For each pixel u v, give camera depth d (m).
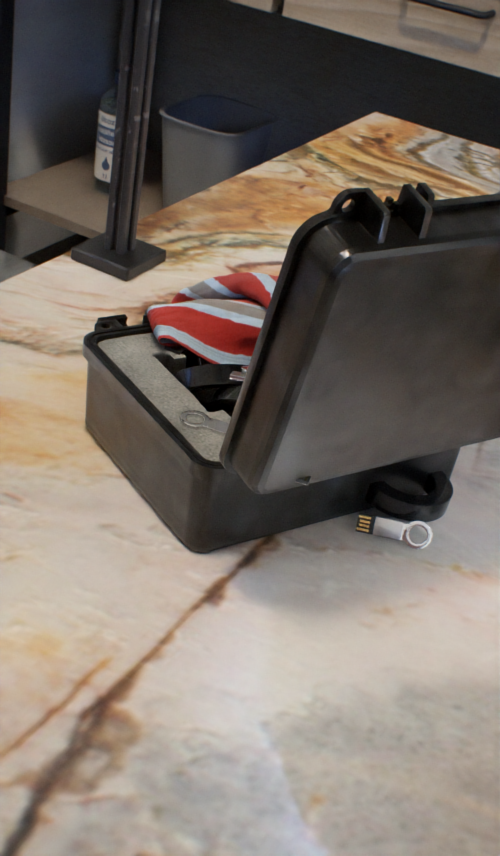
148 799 0.535
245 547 0.704
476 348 0.624
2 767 0.538
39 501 0.712
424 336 0.592
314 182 1.264
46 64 2.469
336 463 0.635
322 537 0.724
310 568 0.696
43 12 2.397
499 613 0.687
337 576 0.693
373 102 2.378
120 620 0.633
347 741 0.583
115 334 0.766
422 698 0.617
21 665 0.594
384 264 0.535
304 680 0.615
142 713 0.579
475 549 0.737
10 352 0.859
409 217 0.549
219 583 0.672
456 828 0.548
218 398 0.715
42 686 0.584
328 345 0.556
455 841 0.541
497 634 0.670
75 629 0.622
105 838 0.514
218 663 0.616
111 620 0.632
